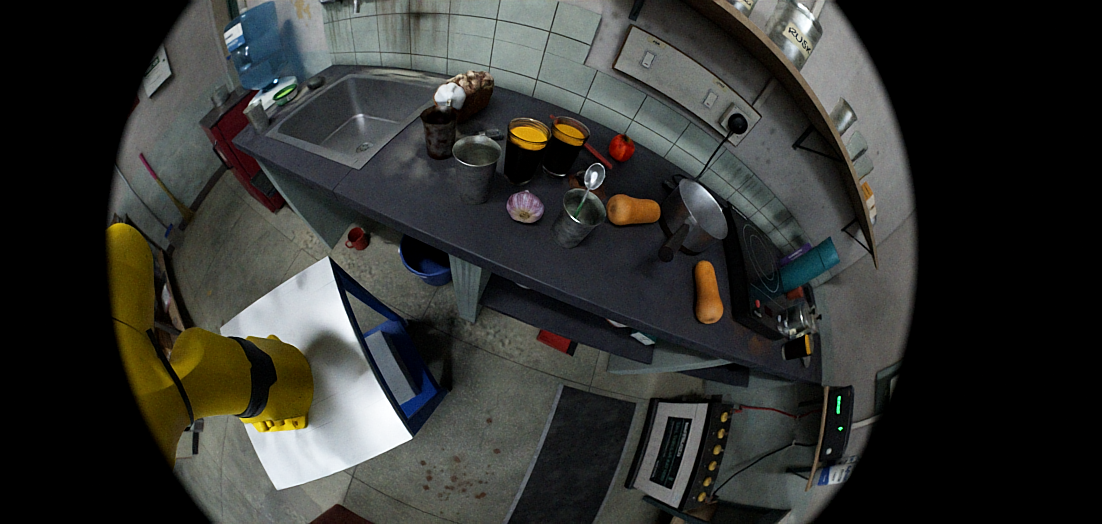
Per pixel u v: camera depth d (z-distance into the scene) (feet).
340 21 1.500
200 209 3.003
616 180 1.613
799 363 1.135
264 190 2.490
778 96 0.867
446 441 2.649
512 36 1.547
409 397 2.070
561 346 3.636
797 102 0.724
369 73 1.949
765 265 1.314
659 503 1.942
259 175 2.528
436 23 1.545
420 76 1.971
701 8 0.665
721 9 0.465
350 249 3.747
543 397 3.209
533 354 3.518
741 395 2.696
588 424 3.057
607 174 1.624
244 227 3.321
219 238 2.967
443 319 3.536
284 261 3.309
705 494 1.306
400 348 2.581
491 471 2.513
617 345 2.610
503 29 1.506
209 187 3.287
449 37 1.665
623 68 1.397
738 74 0.996
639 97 1.625
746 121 1.088
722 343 1.124
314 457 0.671
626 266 1.261
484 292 2.663
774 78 0.768
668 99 1.537
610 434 2.994
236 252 3.019
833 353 1.028
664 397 3.396
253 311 0.941
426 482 2.241
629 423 3.111
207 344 0.315
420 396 2.356
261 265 3.118
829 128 0.413
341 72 1.954
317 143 1.950
